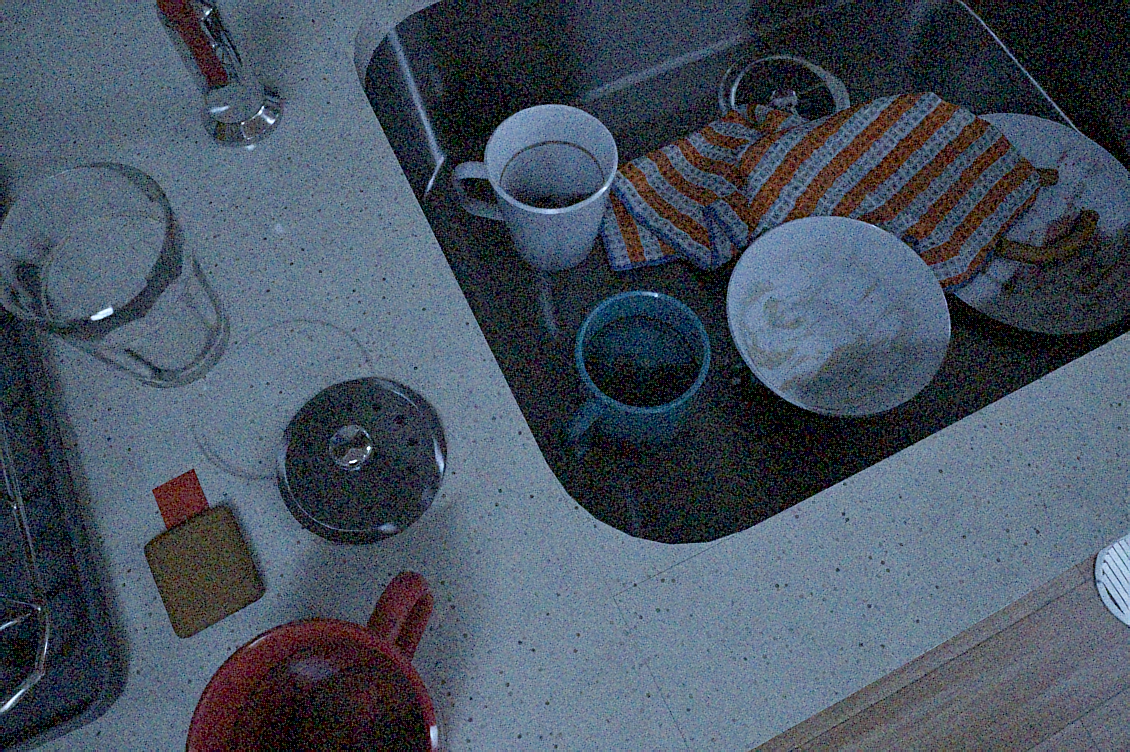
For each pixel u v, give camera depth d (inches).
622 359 23.93
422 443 16.01
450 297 17.51
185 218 18.33
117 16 20.63
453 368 16.91
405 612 12.42
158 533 15.72
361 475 15.75
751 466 23.00
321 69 19.84
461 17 22.99
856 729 45.57
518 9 23.62
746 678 14.65
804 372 23.71
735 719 14.40
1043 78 27.57
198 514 15.82
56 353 17.15
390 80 22.86
